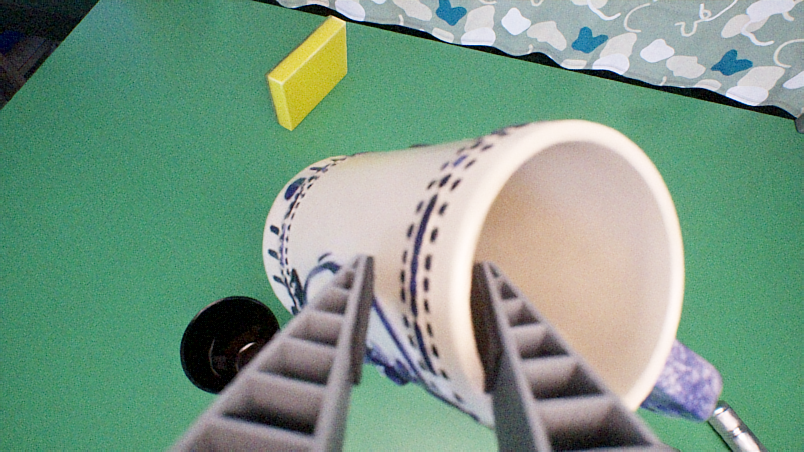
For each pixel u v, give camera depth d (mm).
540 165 138
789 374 490
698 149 637
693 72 669
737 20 587
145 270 491
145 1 699
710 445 448
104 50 643
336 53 596
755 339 506
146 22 677
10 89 1595
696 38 614
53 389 428
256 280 495
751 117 676
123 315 466
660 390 124
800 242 574
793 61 613
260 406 73
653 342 120
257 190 551
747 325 514
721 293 531
